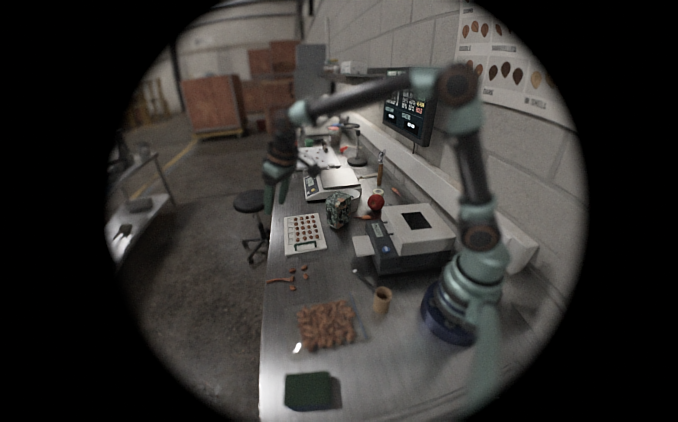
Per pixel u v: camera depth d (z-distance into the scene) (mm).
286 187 548
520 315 527
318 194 1005
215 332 1325
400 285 630
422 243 596
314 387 384
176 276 1696
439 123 816
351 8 1635
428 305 523
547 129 419
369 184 1181
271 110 5087
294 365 444
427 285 629
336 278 651
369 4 1266
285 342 487
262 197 1736
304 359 456
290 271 665
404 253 607
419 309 563
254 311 1478
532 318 494
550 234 444
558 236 423
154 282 1620
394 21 1005
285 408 370
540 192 462
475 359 191
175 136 5873
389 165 1352
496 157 582
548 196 442
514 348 452
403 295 601
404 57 985
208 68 10023
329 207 787
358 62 1252
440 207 883
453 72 258
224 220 2388
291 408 362
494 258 373
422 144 810
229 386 1055
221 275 1736
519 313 533
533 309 493
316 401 362
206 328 1342
